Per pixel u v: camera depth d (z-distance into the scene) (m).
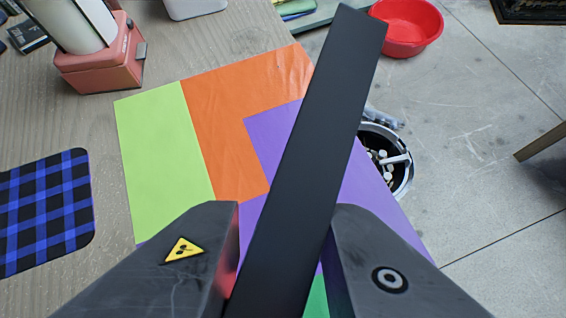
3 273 0.324
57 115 0.426
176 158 0.383
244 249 0.326
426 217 1.129
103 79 0.416
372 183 0.356
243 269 0.076
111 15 0.405
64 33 0.356
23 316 0.305
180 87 0.439
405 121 1.335
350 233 0.081
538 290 0.998
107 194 0.365
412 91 1.412
